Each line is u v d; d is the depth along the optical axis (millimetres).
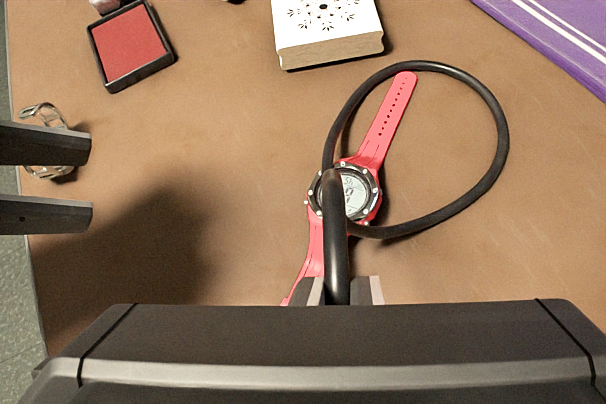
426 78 380
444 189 331
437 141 350
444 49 392
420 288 300
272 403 63
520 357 66
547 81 363
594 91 351
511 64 376
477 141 345
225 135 380
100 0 446
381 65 393
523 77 368
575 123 341
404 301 298
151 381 68
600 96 348
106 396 65
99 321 84
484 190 320
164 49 427
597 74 355
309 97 387
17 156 217
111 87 414
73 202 210
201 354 72
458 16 409
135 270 334
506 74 371
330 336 77
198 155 374
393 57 395
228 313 87
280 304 308
